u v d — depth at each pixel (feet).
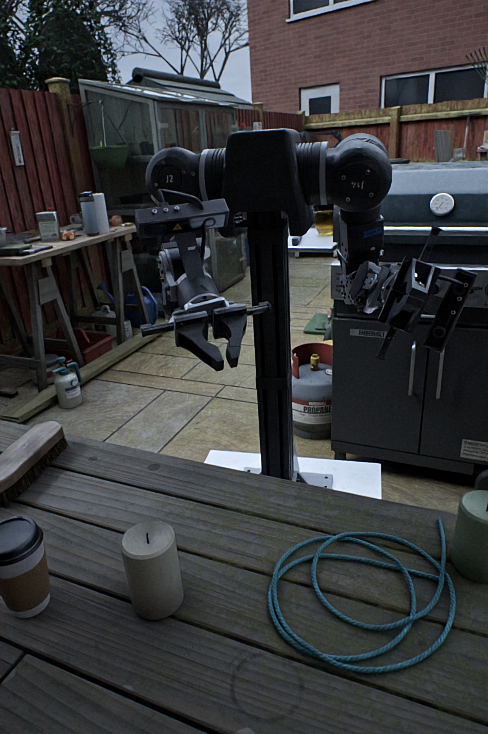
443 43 25.012
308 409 7.066
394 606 1.834
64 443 2.970
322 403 7.001
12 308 9.962
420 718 1.465
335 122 25.814
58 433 2.865
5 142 10.152
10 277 10.644
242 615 1.839
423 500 5.987
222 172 2.693
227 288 15.530
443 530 2.145
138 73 24.196
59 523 2.367
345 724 1.464
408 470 6.546
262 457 3.441
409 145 23.840
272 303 2.979
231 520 2.316
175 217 2.160
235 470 2.670
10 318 10.104
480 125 21.535
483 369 5.351
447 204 4.923
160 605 1.806
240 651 1.704
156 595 1.783
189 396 8.907
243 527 2.268
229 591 1.943
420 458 6.069
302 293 14.535
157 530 1.850
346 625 1.773
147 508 2.431
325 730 1.453
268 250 2.857
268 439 3.408
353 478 3.958
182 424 8.019
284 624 1.768
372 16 26.830
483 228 4.699
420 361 5.594
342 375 6.047
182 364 10.266
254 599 1.901
